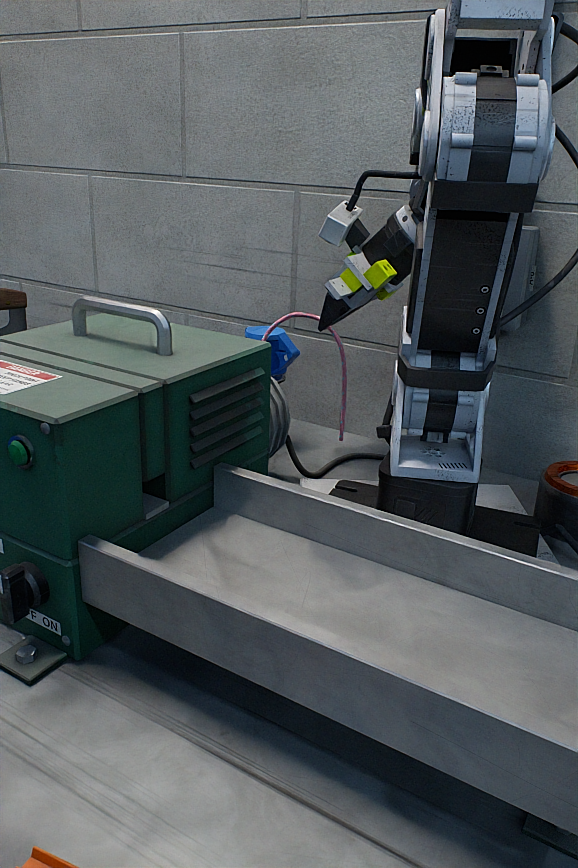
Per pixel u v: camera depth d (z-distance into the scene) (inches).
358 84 35.58
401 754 18.03
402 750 15.48
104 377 21.18
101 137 45.17
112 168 45.45
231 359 23.73
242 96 39.13
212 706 19.32
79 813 16.12
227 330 44.49
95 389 20.15
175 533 22.90
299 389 42.97
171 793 16.71
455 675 17.20
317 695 16.34
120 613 19.36
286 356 33.63
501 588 19.80
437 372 23.63
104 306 24.31
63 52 44.73
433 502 25.14
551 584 18.98
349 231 30.33
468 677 17.15
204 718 18.91
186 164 42.40
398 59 34.21
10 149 49.73
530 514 30.25
